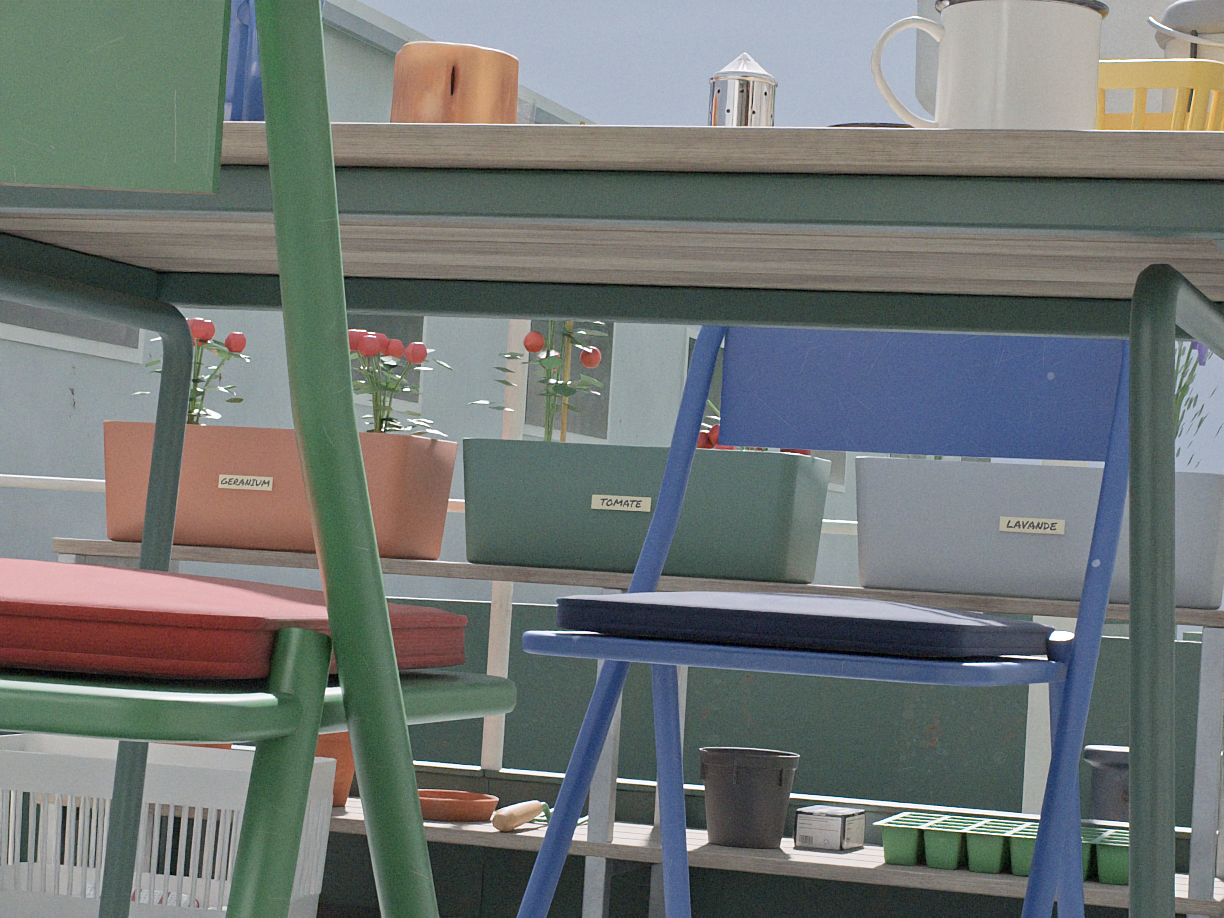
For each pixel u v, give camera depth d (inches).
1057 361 95.17
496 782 159.47
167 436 80.53
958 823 143.45
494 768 159.34
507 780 159.28
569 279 77.62
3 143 36.77
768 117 67.38
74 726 38.20
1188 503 137.25
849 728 244.82
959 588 140.67
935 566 141.00
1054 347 95.25
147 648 40.30
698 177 54.80
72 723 38.19
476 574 145.77
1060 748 86.13
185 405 80.79
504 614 159.66
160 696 38.28
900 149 52.56
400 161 56.12
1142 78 60.33
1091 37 55.68
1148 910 53.75
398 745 41.93
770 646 85.36
